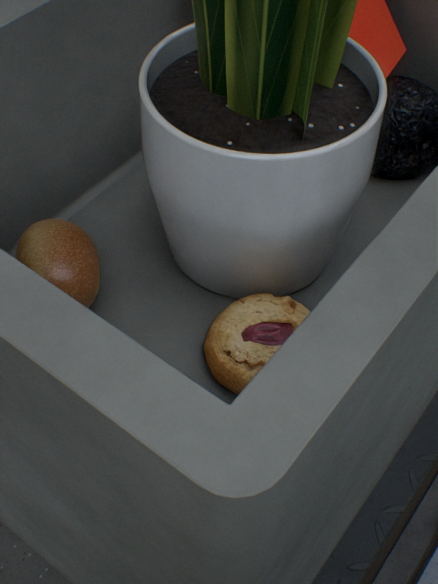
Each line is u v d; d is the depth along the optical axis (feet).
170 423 0.801
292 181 1.266
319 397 0.828
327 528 1.461
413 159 1.805
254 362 1.398
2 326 0.881
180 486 0.798
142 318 1.553
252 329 1.453
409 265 0.963
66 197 1.729
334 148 1.247
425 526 1.949
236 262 1.451
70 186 1.720
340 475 1.196
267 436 0.794
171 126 1.268
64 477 1.127
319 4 1.179
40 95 1.490
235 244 1.395
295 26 1.210
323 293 1.611
